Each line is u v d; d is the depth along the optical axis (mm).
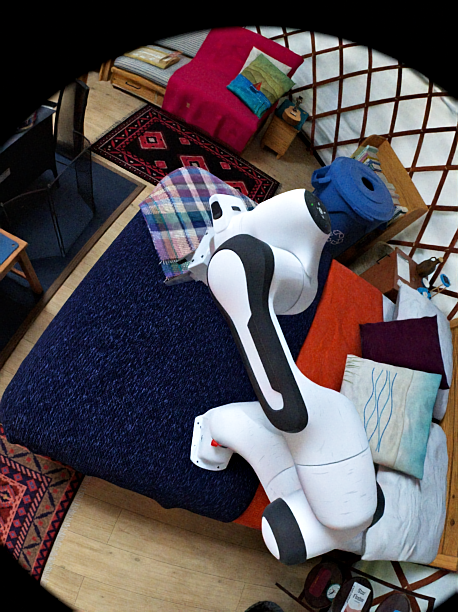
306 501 423
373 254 2215
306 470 358
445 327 1579
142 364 992
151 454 915
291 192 373
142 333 1025
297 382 329
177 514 1427
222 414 678
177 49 2125
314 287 412
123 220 1814
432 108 1900
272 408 342
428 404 1130
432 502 1122
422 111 1979
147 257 1125
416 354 1272
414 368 1251
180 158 2188
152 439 930
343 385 1271
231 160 2430
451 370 1489
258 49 2055
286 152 2837
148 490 925
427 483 1144
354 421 360
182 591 1307
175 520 1413
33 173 1364
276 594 1487
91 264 1638
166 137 2201
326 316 1459
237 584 1426
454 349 1681
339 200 1807
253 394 1137
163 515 1398
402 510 1070
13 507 1117
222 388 1089
